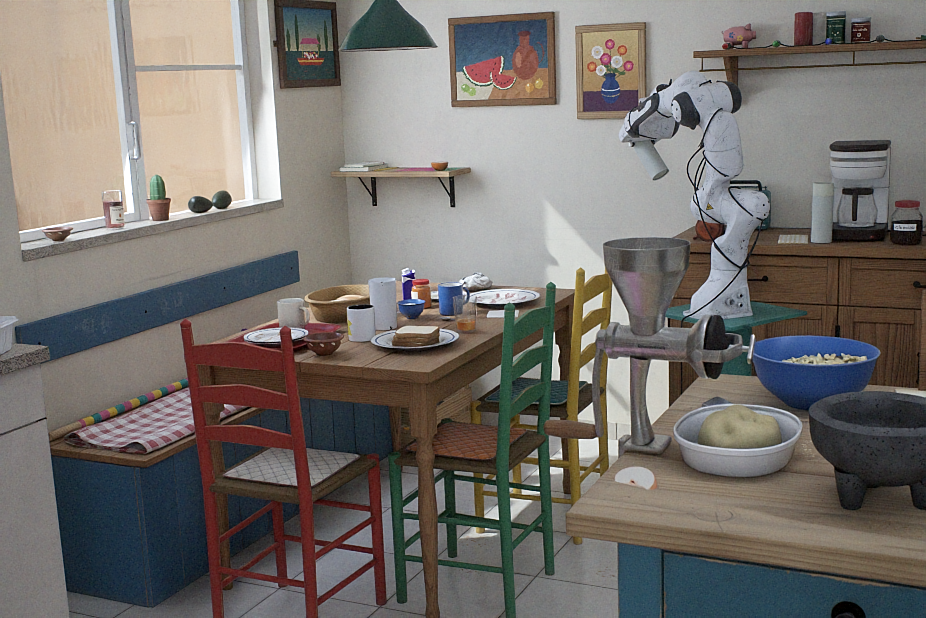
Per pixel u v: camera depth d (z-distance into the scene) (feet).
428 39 11.318
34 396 9.166
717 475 5.638
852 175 12.602
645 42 14.315
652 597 5.275
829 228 12.694
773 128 13.899
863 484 5.076
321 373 10.264
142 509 10.867
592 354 12.288
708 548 4.979
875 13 13.162
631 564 5.288
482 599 10.985
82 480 11.126
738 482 5.532
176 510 11.309
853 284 12.529
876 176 12.598
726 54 13.324
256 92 14.957
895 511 5.100
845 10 13.292
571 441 11.945
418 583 11.389
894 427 5.376
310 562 9.828
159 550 11.105
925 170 13.266
